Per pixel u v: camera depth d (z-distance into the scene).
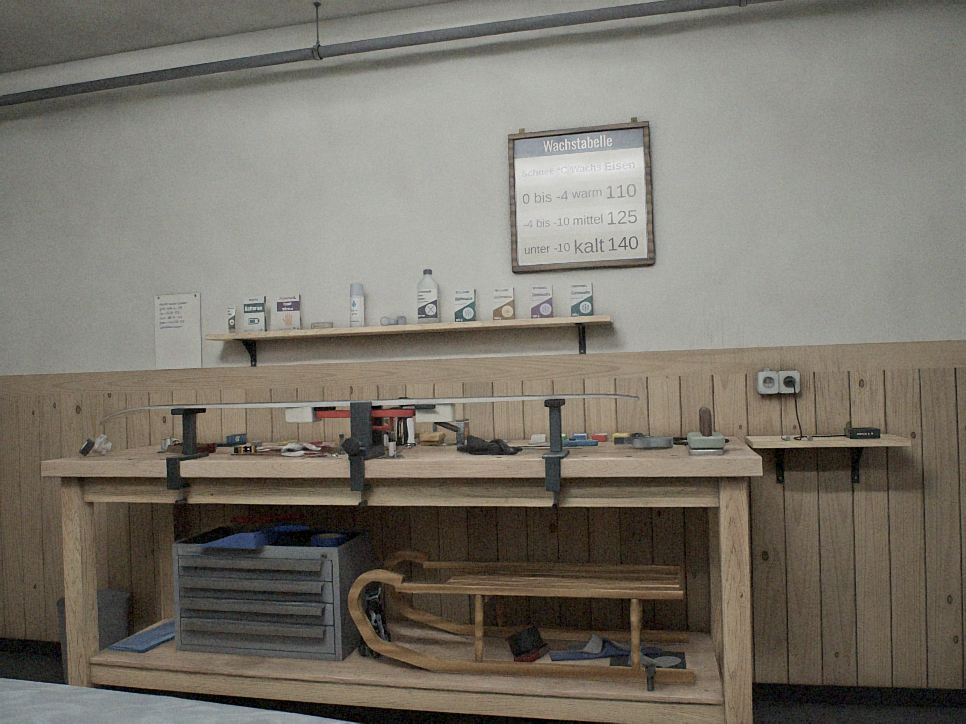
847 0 2.505
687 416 2.608
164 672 2.385
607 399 2.668
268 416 2.951
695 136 2.611
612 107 2.674
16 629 3.205
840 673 2.490
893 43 2.473
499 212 2.759
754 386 2.561
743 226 2.574
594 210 2.672
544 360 2.718
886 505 2.466
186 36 2.998
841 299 2.503
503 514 2.745
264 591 2.435
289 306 2.846
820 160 2.521
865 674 2.473
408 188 2.835
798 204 2.535
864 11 2.493
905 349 2.458
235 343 2.985
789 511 2.532
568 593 2.206
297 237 2.932
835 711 2.430
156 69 3.079
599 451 2.220
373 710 2.572
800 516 2.524
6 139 3.241
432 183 2.815
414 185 2.830
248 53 2.987
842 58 2.508
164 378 3.054
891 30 2.474
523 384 2.734
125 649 2.506
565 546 2.695
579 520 2.685
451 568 2.576
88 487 2.452
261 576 2.437
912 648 2.442
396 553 2.623
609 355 2.668
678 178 2.622
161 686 2.387
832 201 2.512
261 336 2.785
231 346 2.989
